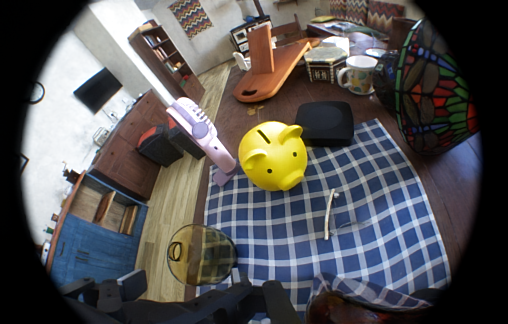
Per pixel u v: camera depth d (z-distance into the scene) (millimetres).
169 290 951
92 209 1237
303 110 342
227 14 2716
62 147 991
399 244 154
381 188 210
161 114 2132
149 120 1890
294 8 2544
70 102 1067
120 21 1238
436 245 120
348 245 190
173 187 1621
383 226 180
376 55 406
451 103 92
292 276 198
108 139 1403
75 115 1147
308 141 299
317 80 431
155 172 1874
